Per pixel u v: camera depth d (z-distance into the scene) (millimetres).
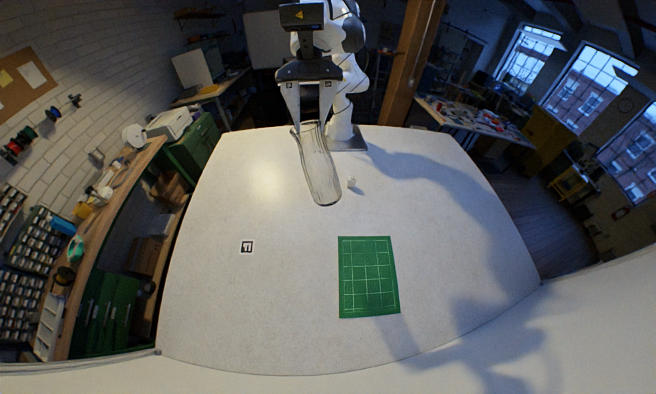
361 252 578
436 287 493
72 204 461
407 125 2647
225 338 388
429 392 183
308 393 253
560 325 141
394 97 1680
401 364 333
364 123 2563
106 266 659
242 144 935
